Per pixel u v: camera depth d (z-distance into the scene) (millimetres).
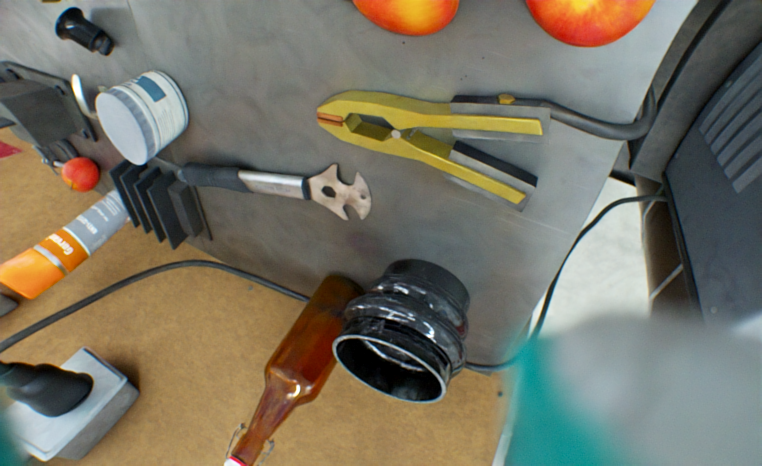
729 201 351
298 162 391
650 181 710
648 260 611
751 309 284
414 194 355
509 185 283
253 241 530
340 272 485
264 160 411
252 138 397
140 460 416
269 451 342
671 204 479
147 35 362
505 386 536
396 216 382
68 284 596
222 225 542
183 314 585
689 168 453
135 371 500
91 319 552
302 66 314
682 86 466
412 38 261
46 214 719
